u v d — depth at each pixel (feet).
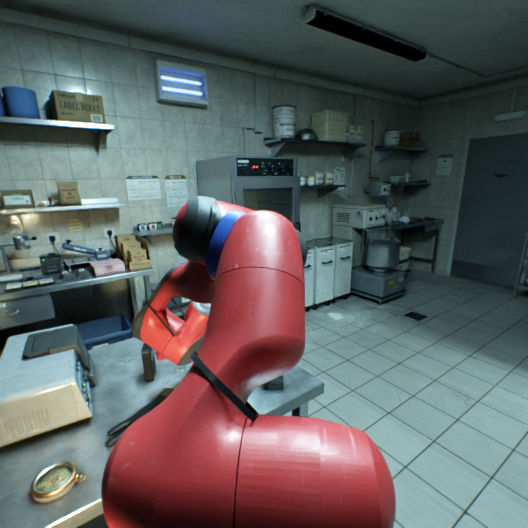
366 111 14.310
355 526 0.750
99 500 2.111
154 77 9.012
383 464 0.849
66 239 8.662
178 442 0.852
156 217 9.933
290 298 1.092
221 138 10.611
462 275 16.153
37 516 2.011
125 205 9.339
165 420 0.907
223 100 10.370
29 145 7.786
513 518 4.751
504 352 9.256
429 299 13.457
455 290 14.463
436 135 15.981
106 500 0.835
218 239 1.325
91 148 8.544
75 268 8.137
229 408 0.931
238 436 0.876
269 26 8.443
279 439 0.863
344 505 0.759
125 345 4.142
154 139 9.409
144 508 0.799
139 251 7.784
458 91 14.858
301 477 0.787
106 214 9.099
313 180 11.836
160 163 9.654
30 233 8.173
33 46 7.442
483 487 5.244
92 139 8.514
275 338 0.994
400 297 13.765
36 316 6.739
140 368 3.613
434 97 15.745
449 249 16.402
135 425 0.950
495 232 14.654
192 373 0.992
